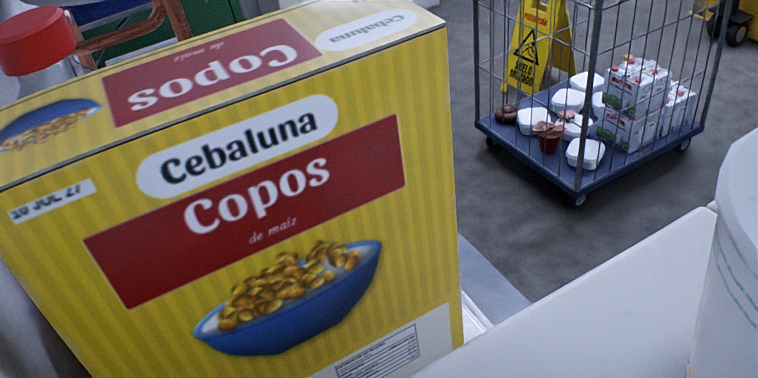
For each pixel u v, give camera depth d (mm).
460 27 4110
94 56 2195
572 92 2850
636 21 3846
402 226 298
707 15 3676
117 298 238
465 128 3150
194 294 256
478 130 3120
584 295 258
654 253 271
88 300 232
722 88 3134
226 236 247
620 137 2529
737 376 150
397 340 352
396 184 280
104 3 1140
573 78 2950
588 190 2432
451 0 4491
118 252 227
